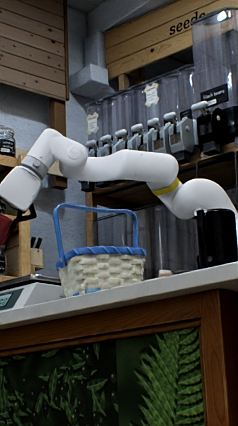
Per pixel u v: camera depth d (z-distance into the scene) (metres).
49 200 3.848
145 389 1.457
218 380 1.330
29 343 1.679
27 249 3.265
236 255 1.465
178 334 1.425
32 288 1.957
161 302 1.448
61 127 3.860
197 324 1.389
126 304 1.489
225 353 1.336
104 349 1.544
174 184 2.269
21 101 3.871
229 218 1.474
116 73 4.049
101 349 1.550
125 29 4.062
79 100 4.123
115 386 1.509
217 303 1.357
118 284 1.680
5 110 3.795
